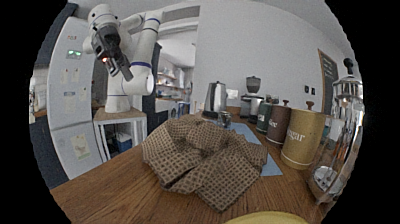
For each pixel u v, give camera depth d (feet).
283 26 1.828
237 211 0.243
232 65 2.596
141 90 1.803
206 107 2.203
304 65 1.861
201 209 0.269
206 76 2.826
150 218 0.191
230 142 0.725
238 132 1.237
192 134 0.670
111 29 0.448
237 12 2.229
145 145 0.611
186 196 0.335
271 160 0.576
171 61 11.398
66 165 0.957
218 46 2.615
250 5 2.009
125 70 0.655
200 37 2.707
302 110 0.422
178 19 3.466
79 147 1.759
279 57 2.146
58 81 0.867
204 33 2.655
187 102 10.800
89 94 2.247
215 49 2.652
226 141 0.756
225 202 0.292
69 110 1.459
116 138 4.215
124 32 0.837
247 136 1.098
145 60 1.794
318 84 1.723
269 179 0.394
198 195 0.345
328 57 1.151
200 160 0.472
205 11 2.502
